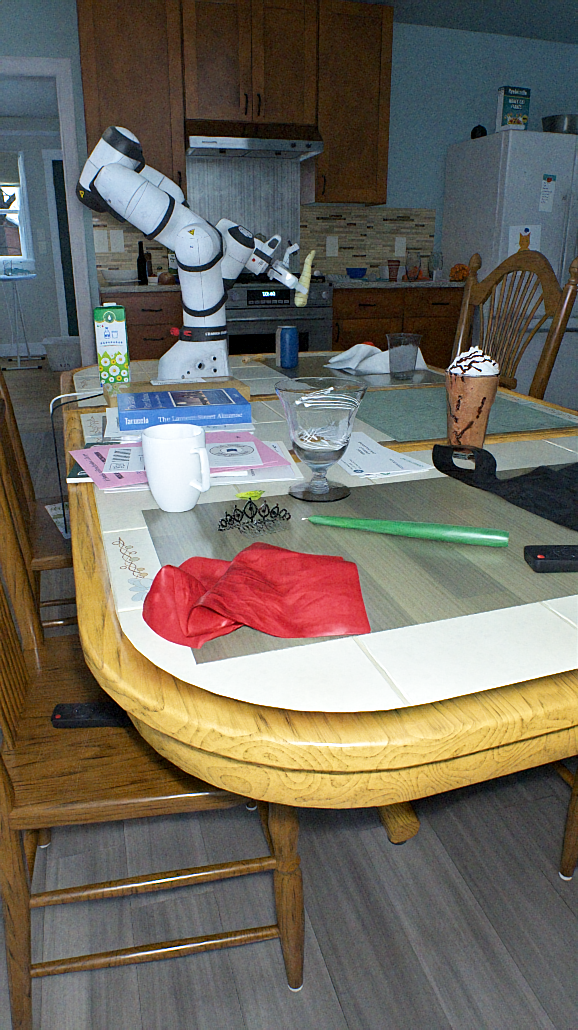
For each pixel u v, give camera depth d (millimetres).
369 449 1147
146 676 547
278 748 479
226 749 492
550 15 3845
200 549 779
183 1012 1007
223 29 3536
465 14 3874
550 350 1731
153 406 1290
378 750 476
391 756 479
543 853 1285
